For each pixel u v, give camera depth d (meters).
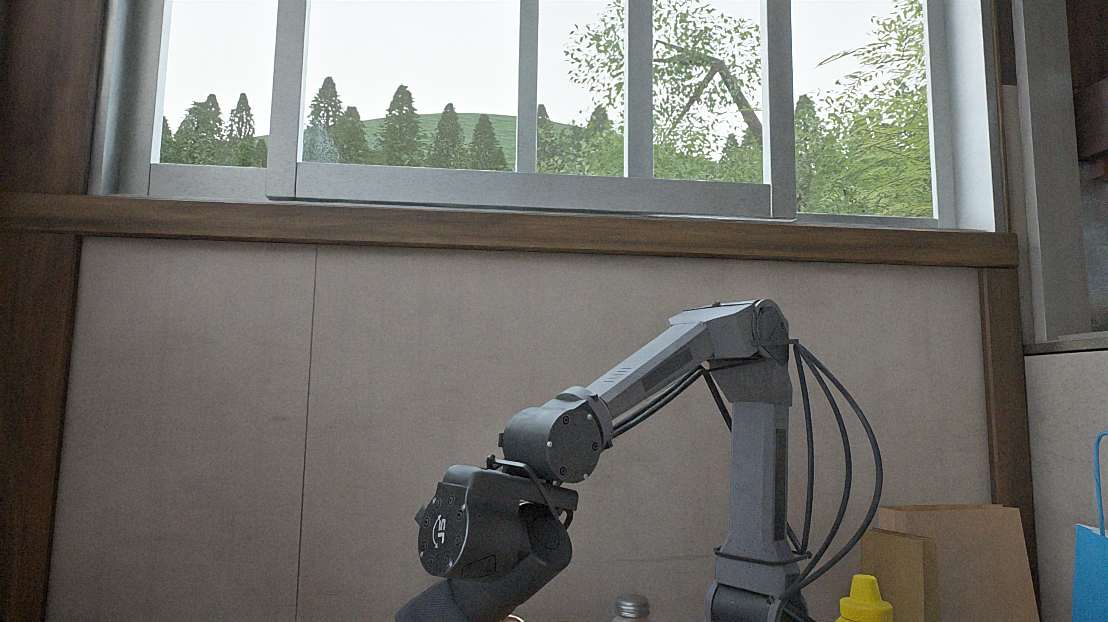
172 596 0.841
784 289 0.966
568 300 0.933
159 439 0.860
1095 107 1.004
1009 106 1.037
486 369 0.911
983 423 0.973
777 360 0.701
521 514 0.510
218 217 0.883
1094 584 0.644
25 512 0.824
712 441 0.931
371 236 0.900
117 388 0.862
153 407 0.864
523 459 0.535
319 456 0.877
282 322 0.892
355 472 0.879
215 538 0.853
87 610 0.829
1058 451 0.917
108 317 0.871
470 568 0.470
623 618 0.803
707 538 0.915
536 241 0.921
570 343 0.927
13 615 0.809
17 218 0.858
